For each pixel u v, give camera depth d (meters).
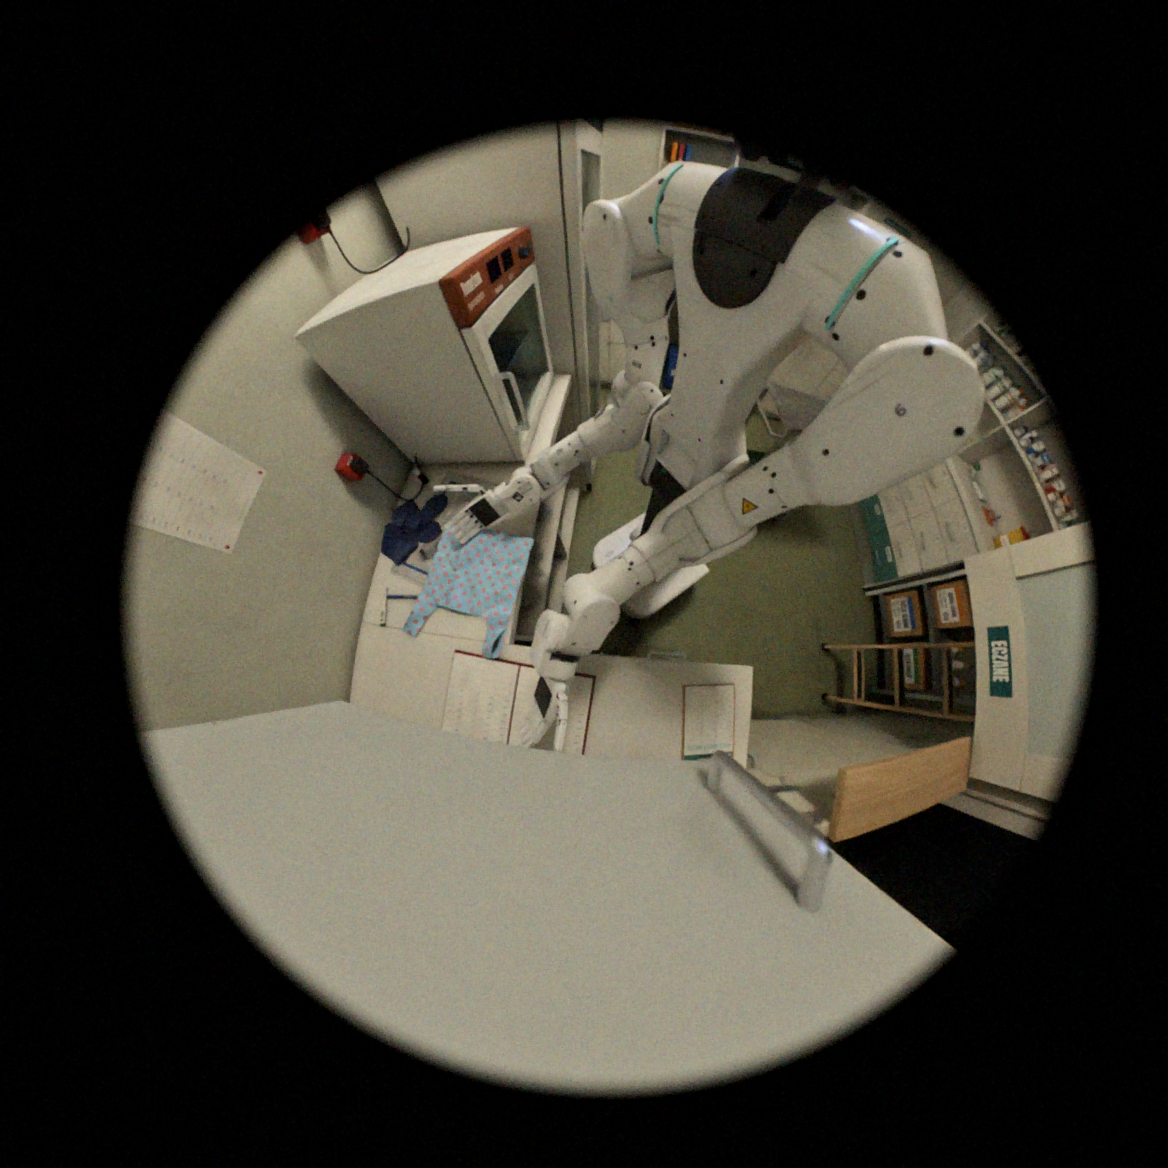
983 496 0.780
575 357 0.748
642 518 1.249
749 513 0.302
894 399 0.100
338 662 0.518
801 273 0.094
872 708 1.435
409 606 0.603
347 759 0.137
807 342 1.161
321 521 0.434
